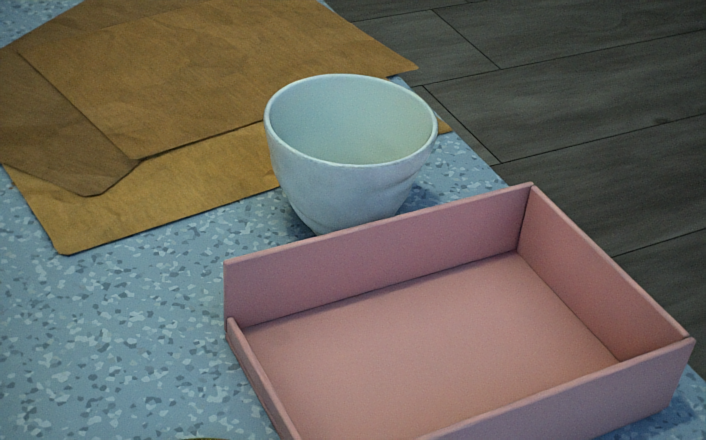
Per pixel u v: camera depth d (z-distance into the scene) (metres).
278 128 0.430
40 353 0.380
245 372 0.378
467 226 0.421
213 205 0.460
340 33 0.603
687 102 2.067
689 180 1.837
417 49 2.151
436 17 2.282
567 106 2.013
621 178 1.823
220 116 0.515
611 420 0.363
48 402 0.362
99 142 0.489
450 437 0.315
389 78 0.569
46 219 0.440
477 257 0.438
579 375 0.390
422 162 0.412
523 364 0.392
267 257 0.376
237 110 0.522
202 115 0.514
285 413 0.349
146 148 0.484
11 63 0.544
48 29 0.577
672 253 1.659
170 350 0.387
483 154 1.847
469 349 0.396
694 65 2.201
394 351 0.391
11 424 0.352
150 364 0.380
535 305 0.420
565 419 0.345
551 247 0.421
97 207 0.451
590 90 2.073
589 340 0.406
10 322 0.392
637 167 1.857
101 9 0.603
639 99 2.060
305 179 0.404
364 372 0.381
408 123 0.444
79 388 0.368
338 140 0.460
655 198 1.782
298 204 0.423
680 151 1.914
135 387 0.371
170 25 0.591
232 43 0.579
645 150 1.906
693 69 2.186
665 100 2.066
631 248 1.660
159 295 0.411
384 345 0.394
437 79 2.055
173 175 0.475
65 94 0.518
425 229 0.410
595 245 0.395
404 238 0.407
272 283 0.386
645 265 1.628
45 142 0.485
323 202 0.411
